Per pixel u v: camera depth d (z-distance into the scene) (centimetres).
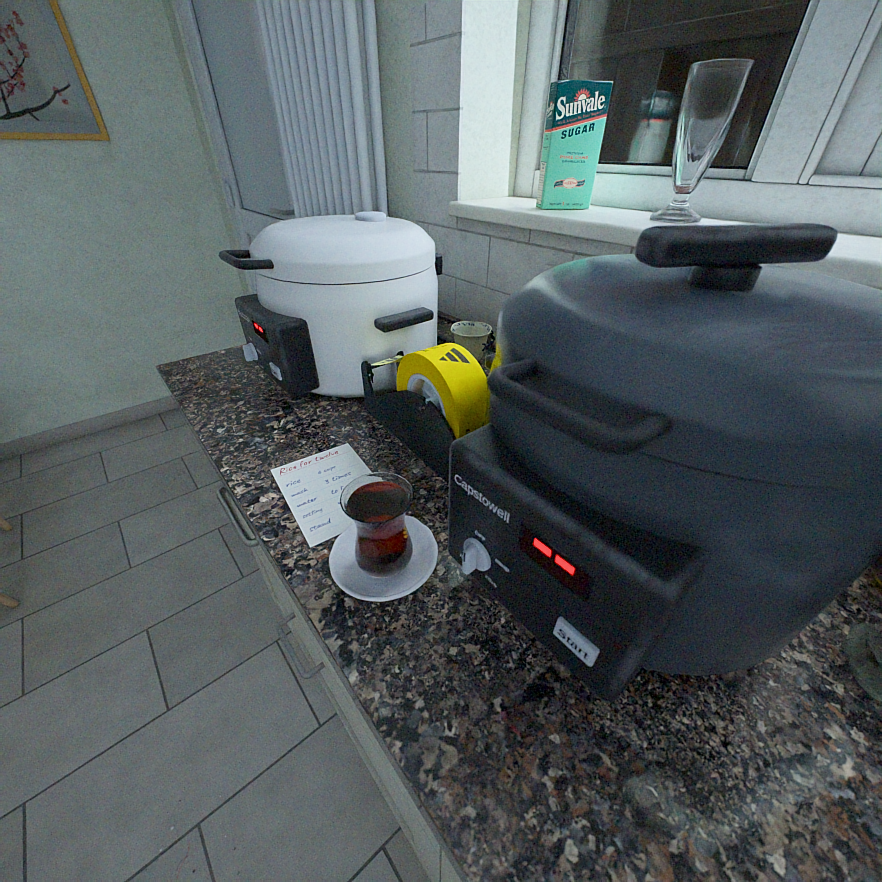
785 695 30.7
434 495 48.0
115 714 109.3
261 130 146.5
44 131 159.2
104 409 214.3
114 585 141.2
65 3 149.1
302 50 91.8
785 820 25.0
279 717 109.1
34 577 143.4
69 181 169.7
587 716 29.5
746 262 25.7
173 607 134.7
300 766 100.5
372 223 60.7
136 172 181.3
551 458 25.1
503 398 21.3
